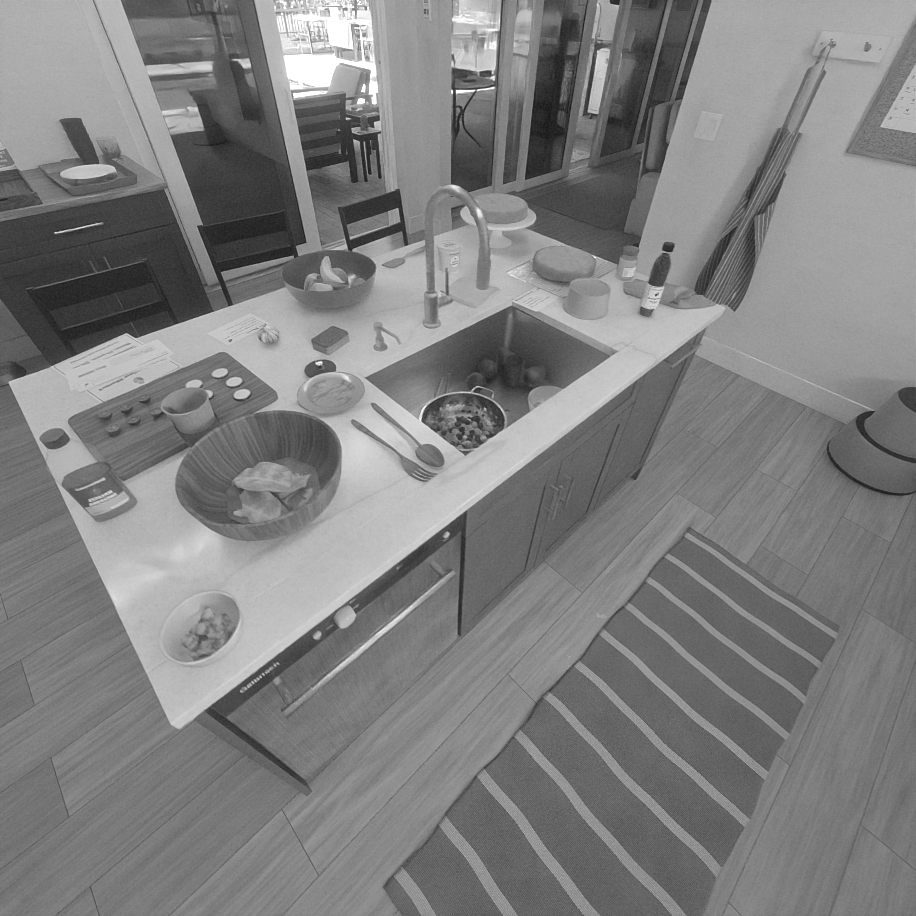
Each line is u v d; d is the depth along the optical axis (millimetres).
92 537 891
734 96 2245
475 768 1424
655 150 3657
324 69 10652
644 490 2211
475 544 1213
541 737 1477
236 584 833
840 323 2385
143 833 1296
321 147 4841
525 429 1135
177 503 952
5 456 2246
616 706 1551
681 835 1322
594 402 1214
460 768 1423
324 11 11659
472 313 1510
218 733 830
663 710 1546
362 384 1213
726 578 1893
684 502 2167
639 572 1907
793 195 2268
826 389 2577
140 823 1311
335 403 1176
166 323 2684
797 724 1533
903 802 1395
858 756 1474
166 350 1310
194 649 734
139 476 999
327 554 880
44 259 2164
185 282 2638
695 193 2571
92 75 2361
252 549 883
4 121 2242
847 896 1247
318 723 1141
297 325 1431
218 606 781
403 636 1225
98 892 1212
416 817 1338
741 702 1570
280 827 1314
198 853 1271
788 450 2427
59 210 2109
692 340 1632
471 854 1281
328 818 1331
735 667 1649
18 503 2058
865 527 2097
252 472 960
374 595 970
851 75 1938
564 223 4533
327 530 917
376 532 917
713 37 2194
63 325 2353
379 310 1507
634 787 1397
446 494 988
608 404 1371
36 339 2303
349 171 5479
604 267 1734
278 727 999
